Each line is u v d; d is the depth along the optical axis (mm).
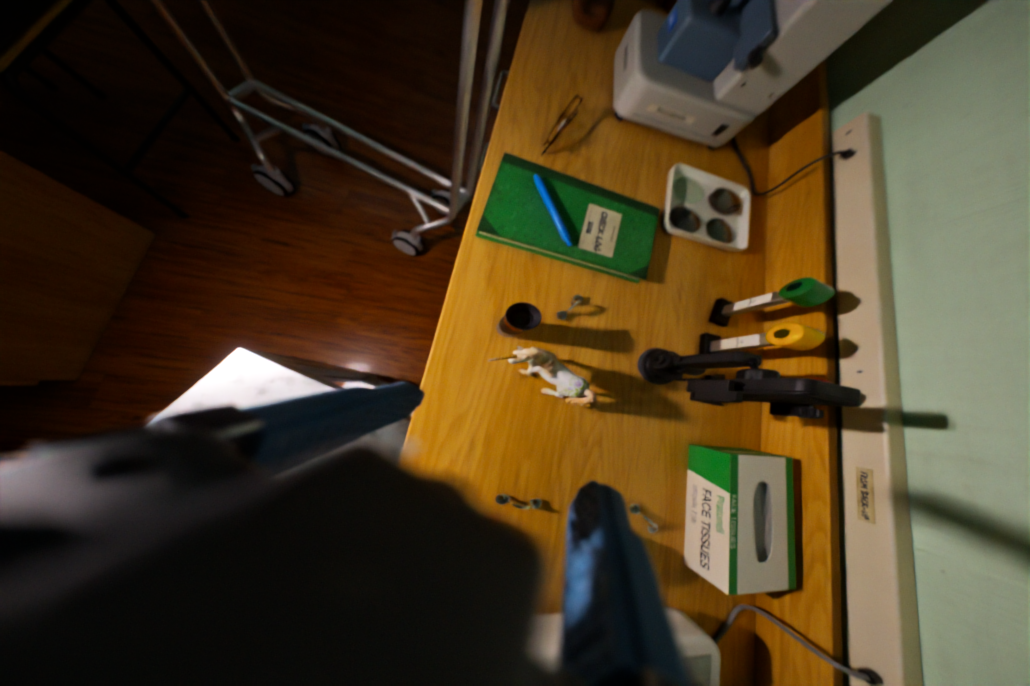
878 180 404
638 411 398
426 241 1143
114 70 961
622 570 56
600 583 54
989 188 323
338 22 1192
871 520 321
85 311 796
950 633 278
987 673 257
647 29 420
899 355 355
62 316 752
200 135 996
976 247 321
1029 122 309
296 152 1069
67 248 727
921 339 342
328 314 1012
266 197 1019
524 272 386
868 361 356
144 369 861
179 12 1041
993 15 354
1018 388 277
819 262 430
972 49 363
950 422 308
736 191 508
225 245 964
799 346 329
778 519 356
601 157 451
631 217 425
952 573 285
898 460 324
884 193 402
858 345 369
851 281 392
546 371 297
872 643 300
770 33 347
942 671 277
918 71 407
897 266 376
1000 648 254
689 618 337
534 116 430
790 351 436
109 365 842
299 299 996
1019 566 255
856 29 343
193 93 845
